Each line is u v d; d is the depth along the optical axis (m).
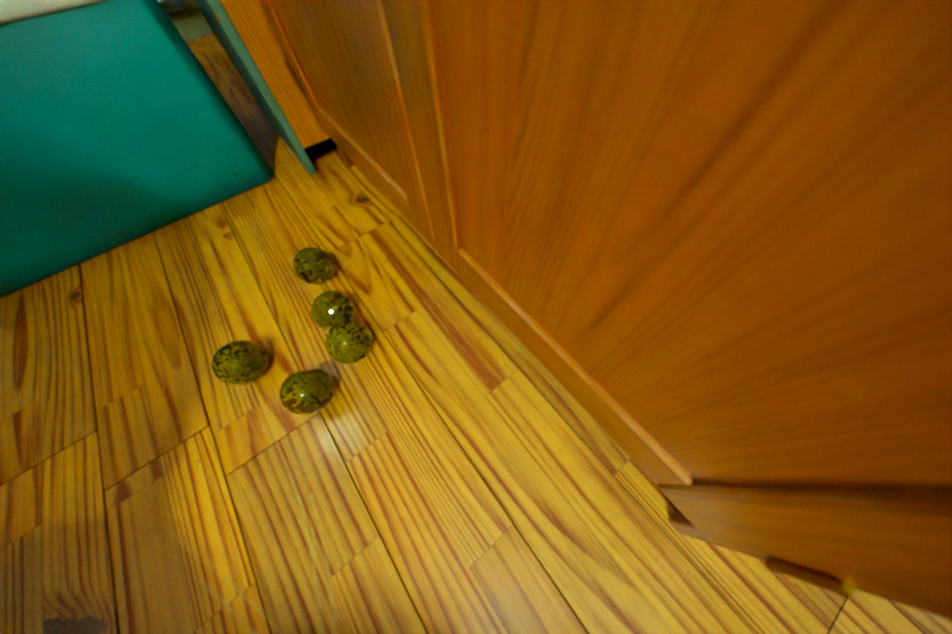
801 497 0.154
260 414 0.438
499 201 0.238
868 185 0.082
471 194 0.268
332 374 0.464
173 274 0.576
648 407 0.232
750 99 0.091
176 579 0.348
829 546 0.156
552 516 0.364
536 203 0.202
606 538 0.352
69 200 0.527
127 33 0.446
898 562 0.130
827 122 0.082
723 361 0.152
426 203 0.364
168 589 0.343
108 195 0.553
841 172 0.085
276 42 0.524
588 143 0.144
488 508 0.371
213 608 0.334
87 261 0.601
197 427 0.432
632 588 0.330
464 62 0.182
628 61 0.112
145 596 0.341
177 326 0.518
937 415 0.098
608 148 0.138
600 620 0.318
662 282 0.155
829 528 0.149
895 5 0.065
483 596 0.331
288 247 0.600
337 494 0.384
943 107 0.067
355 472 0.396
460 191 0.283
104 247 0.602
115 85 0.472
